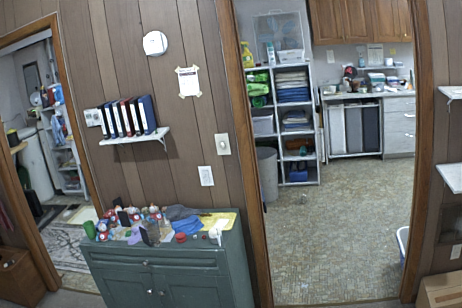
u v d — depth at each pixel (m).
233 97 1.752
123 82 1.841
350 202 3.450
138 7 1.671
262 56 3.935
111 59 1.804
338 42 4.055
